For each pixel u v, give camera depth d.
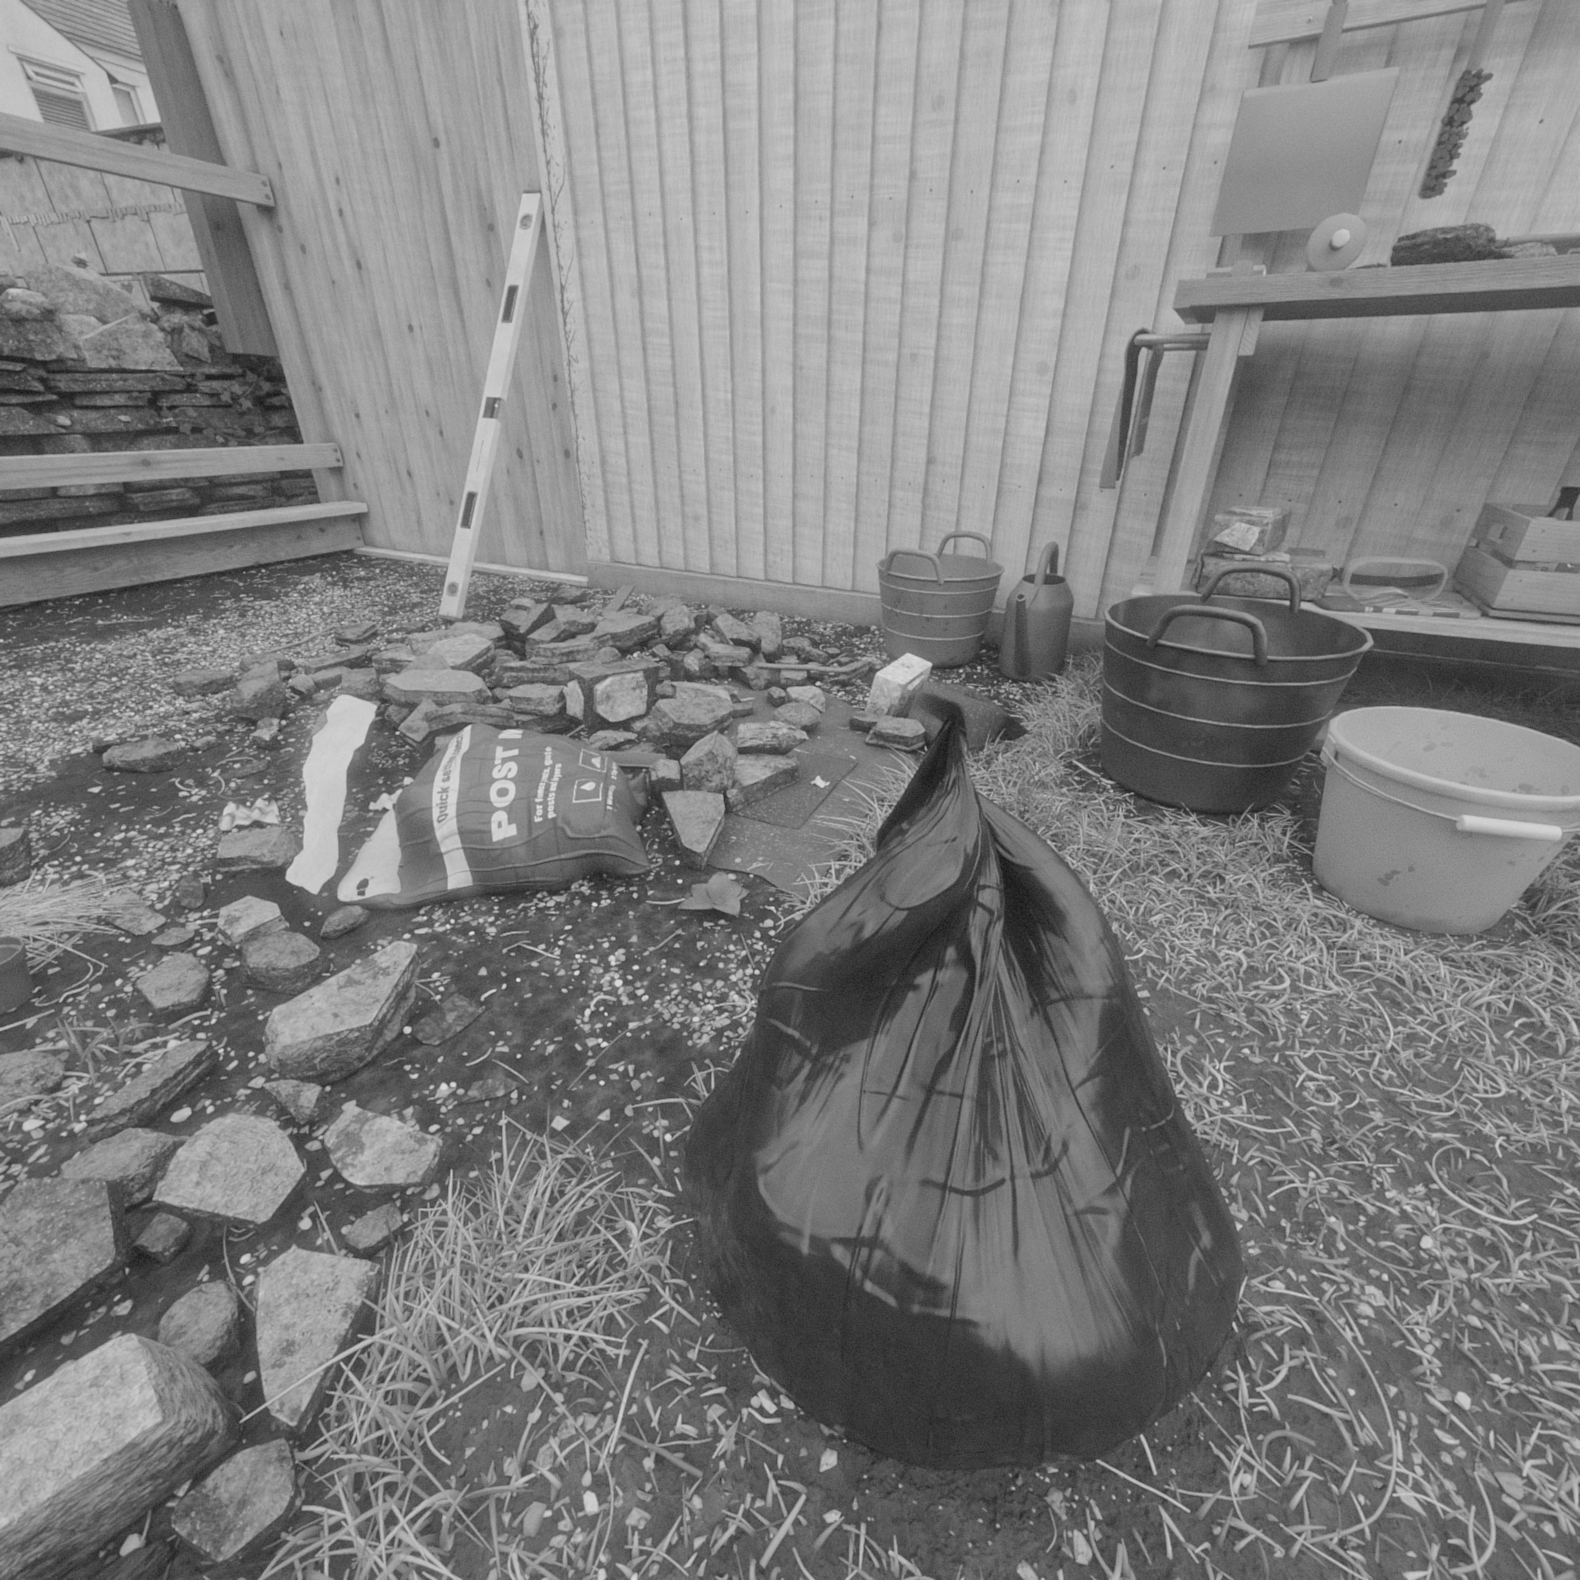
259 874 1.109
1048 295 1.799
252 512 2.830
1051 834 1.239
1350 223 1.235
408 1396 0.551
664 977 0.930
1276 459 1.745
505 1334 0.574
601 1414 0.540
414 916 1.033
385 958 0.844
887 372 2.016
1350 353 1.614
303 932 1.004
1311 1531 0.494
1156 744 1.272
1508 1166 0.722
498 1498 0.502
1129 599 1.425
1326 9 1.401
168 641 2.091
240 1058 0.818
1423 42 1.417
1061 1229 0.468
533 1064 0.809
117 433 2.690
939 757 0.543
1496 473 1.604
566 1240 0.635
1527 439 1.563
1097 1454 0.440
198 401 2.820
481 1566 0.475
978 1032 0.499
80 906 1.004
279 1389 0.516
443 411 2.749
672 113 1.996
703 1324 0.588
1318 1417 0.546
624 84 2.026
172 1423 0.465
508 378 2.268
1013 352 1.870
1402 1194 0.684
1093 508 1.939
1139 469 1.864
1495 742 1.082
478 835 1.025
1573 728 1.595
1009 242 1.791
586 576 2.778
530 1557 0.475
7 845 1.087
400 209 2.491
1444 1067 0.825
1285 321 1.641
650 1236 0.648
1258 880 1.102
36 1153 0.723
